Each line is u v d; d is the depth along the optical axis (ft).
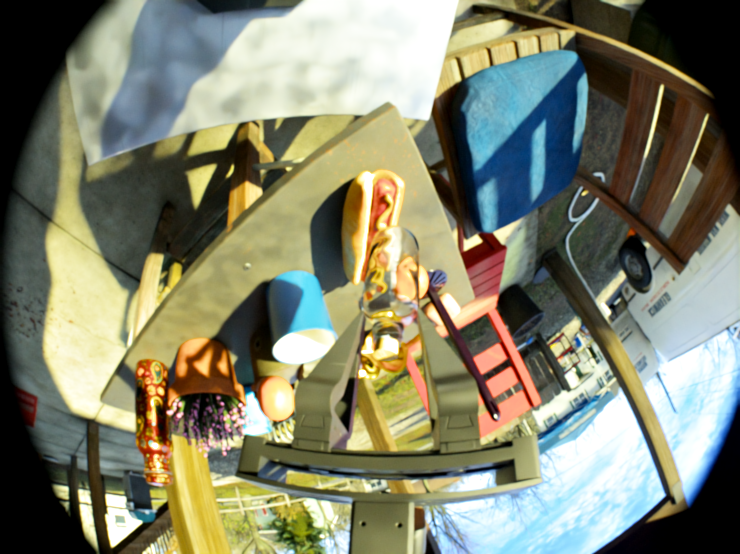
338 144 0.874
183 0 0.409
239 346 1.477
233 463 12.910
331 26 0.703
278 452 0.375
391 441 6.742
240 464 0.358
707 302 4.875
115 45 0.377
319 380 0.448
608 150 4.409
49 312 2.131
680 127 0.779
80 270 2.176
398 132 0.910
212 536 1.640
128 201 2.093
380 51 0.832
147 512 8.921
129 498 9.553
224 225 2.314
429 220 1.302
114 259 2.419
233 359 1.550
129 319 3.156
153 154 1.938
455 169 1.718
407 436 26.258
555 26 1.172
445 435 0.369
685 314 6.426
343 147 0.885
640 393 4.031
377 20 0.728
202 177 2.397
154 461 0.917
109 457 7.683
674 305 7.065
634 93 0.990
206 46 0.581
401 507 0.318
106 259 2.378
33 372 2.442
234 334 1.383
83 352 3.027
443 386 0.402
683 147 0.837
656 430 3.379
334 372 0.474
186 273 1.039
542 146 1.571
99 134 0.558
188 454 2.111
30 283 1.655
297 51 0.737
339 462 0.361
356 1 0.649
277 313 1.082
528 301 6.739
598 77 1.828
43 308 2.014
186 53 0.562
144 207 2.254
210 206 2.115
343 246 1.114
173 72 0.586
